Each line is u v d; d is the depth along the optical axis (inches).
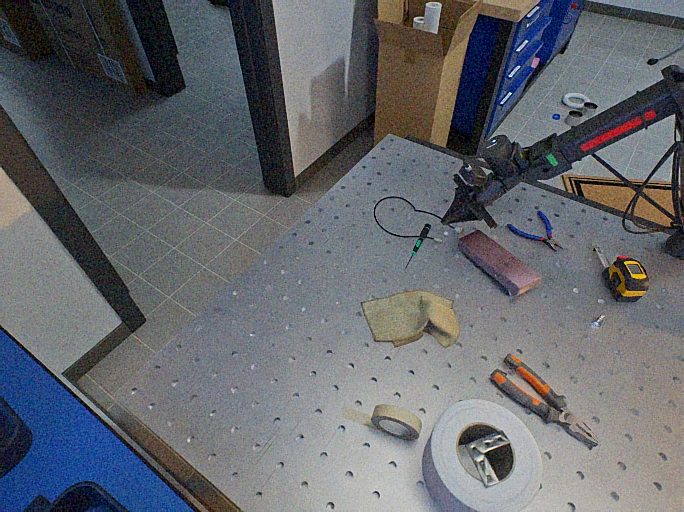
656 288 36.33
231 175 95.20
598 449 28.04
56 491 21.43
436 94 71.30
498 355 32.38
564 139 33.46
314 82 81.15
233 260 79.09
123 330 67.36
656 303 35.35
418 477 26.99
